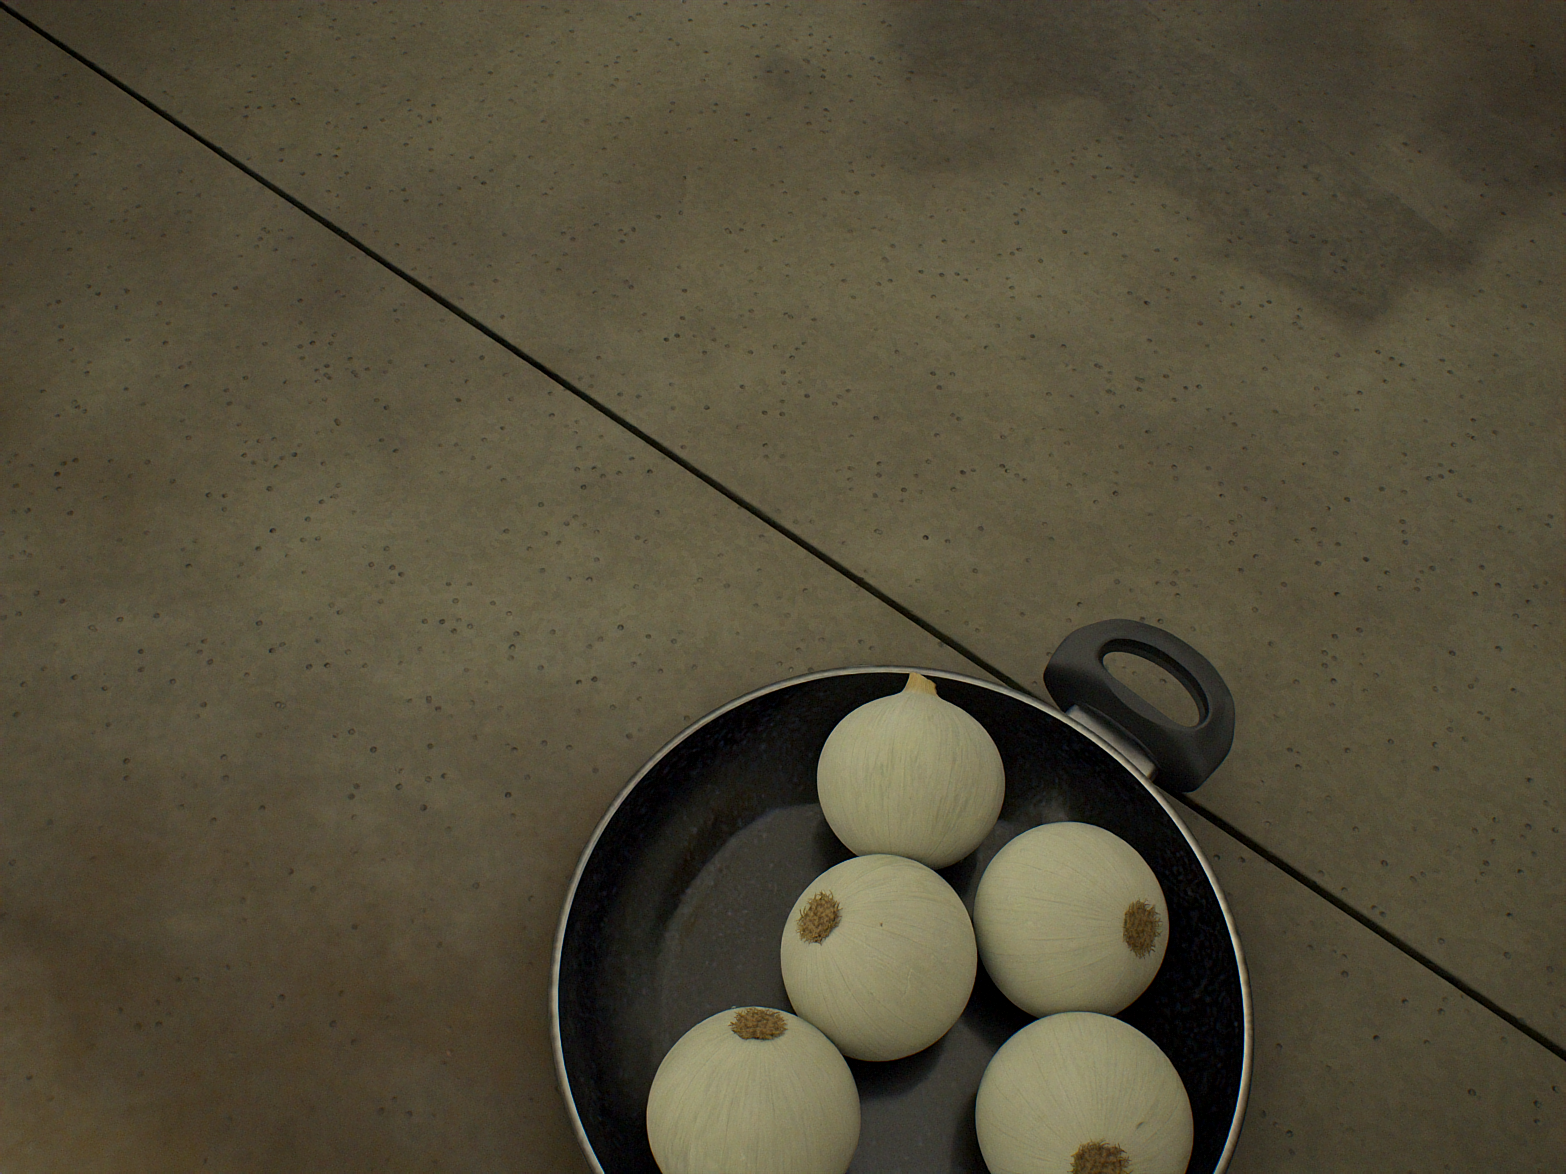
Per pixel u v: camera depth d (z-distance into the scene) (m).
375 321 0.858
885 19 1.014
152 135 0.937
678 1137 0.551
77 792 0.697
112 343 0.845
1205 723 0.657
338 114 0.951
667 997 0.646
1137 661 0.747
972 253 0.897
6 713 0.718
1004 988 0.612
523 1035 0.640
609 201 0.914
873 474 0.806
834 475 0.805
